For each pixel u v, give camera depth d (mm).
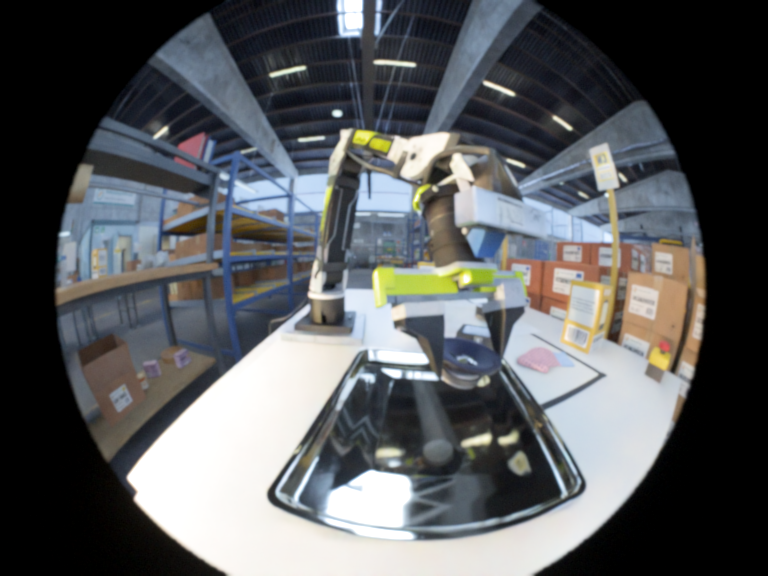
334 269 462
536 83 3347
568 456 86
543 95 3913
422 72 4893
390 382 297
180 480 51
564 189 11055
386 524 79
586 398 170
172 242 5355
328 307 475
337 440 178
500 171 140
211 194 927
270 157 8676
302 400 242
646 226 6472
